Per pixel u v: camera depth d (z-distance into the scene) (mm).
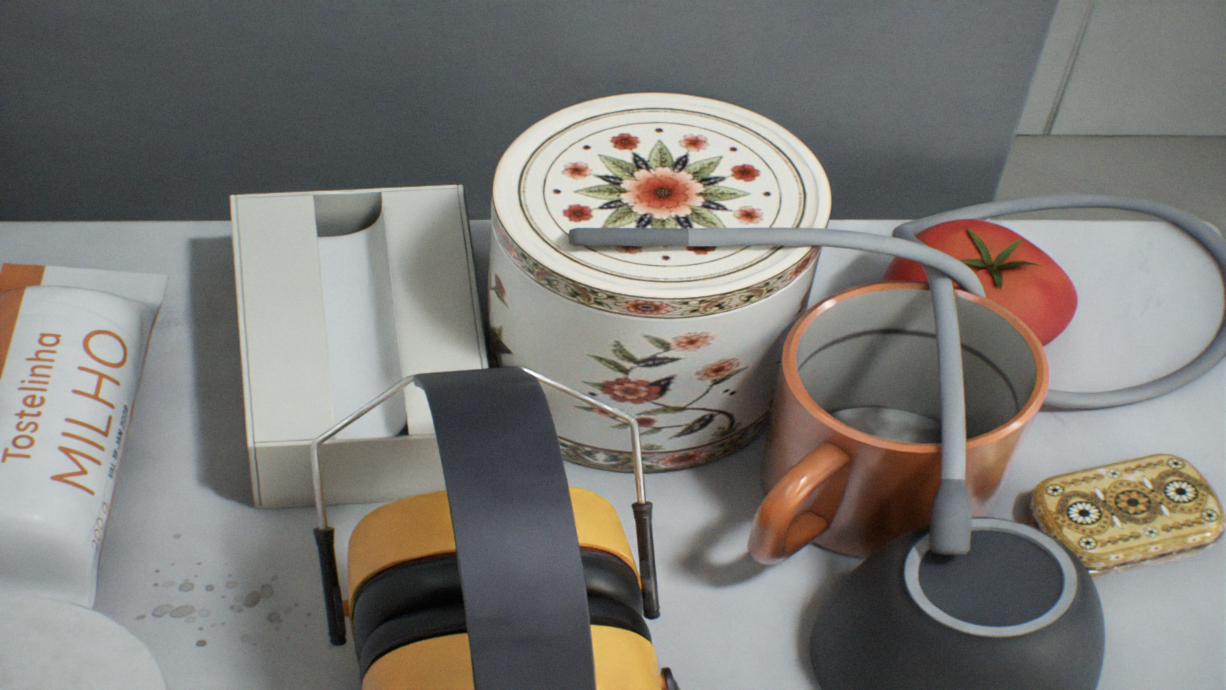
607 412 943
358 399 961
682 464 979
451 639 820
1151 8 1922
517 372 841
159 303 991
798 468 891
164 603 938
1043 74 1990
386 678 826
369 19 993
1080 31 1946
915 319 943
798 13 997
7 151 1059
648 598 885
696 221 895
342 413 957
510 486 768
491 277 933
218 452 979
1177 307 1040
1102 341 1028
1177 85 2007
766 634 941
